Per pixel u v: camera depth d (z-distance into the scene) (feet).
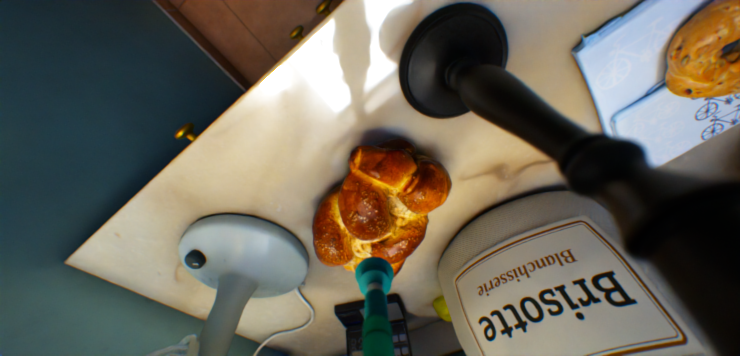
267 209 1.082
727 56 0.711
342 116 0.855
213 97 2.805
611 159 0.274
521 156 0.977
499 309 0.844
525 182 1.052
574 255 0.807
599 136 0.302
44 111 1.482
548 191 1.086
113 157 1.659
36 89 1.505
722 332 0.167
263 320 1.627
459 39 0.688
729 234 0.177
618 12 0.710
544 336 0.735
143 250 1.200
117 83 1.950
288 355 1.958
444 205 1.109
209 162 0.937
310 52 0.738
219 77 3.093
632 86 0.799
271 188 1.018
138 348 1.296
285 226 1.145
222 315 0.958
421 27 0.684
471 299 0.939
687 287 0.190
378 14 0.690
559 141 0.338
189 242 1.068
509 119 0.430
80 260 1.223
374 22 0.701
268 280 1.160
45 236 1.230
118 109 1.852
